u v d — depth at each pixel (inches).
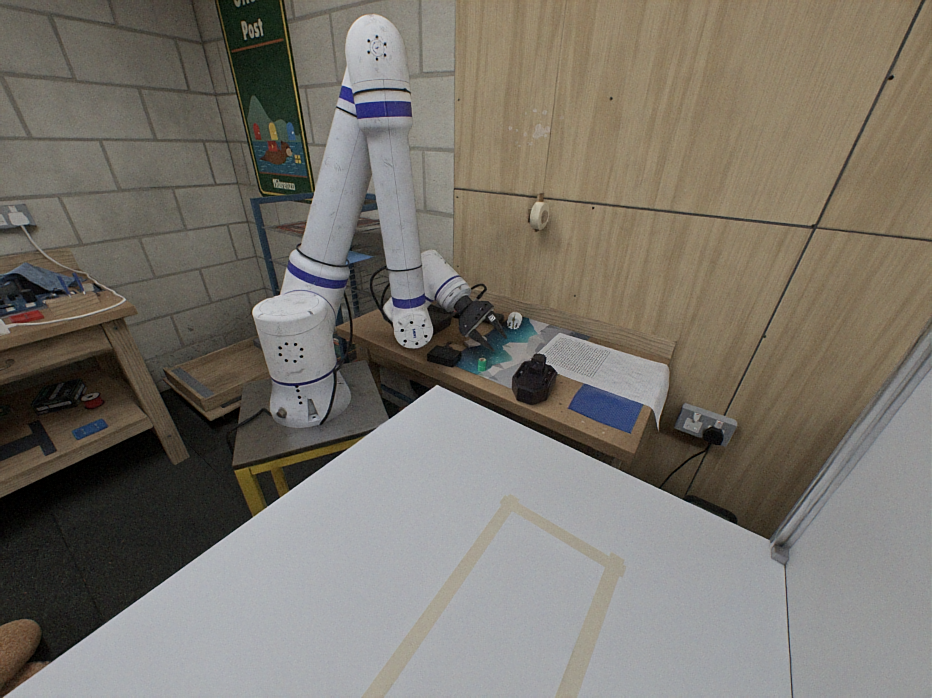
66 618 45.51
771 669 17.77
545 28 38.86
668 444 49.42
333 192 33.75
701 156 35.59
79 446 55.30
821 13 28.01
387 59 25.64
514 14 40.00
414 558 22.16
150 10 66.23
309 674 17.18
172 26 69.25
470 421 33.25
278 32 60.70
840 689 14.15
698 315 41.21
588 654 18.15
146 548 53.62
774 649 18.50
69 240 66.63
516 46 41.13
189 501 60.77
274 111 69.01
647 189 39.27
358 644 18.27
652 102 36.12
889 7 26.14
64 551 52.84
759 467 43.74
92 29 61.32
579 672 17.51
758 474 44.13
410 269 33.83
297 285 36.62
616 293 45.54
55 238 65.11
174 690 16.52
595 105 38.99
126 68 65.96
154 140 72.14
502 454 29.81
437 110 49.82
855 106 28.85
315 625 18.94
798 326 36.37
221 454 69.99
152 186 73.94
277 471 46.73
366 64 25.59
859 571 15.61
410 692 16.72
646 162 38.37
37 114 59.30
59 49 59.13
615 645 18.51
